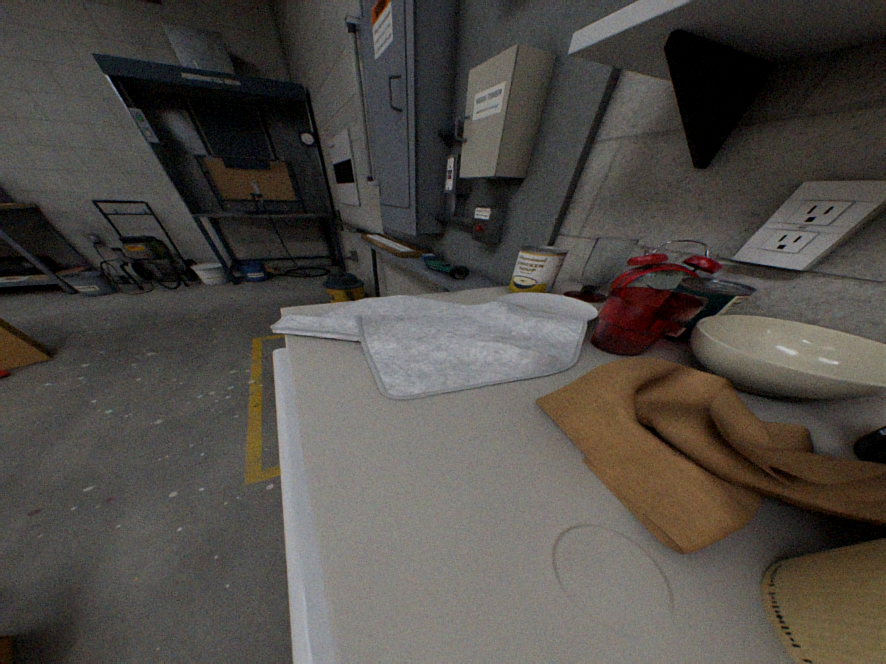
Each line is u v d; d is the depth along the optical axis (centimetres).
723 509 14.5
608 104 45.2
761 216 35.2
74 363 151.6
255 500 87.8
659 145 41.4
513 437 21.3
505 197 69.0
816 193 29.7
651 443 16.6
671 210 42.9
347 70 129.7
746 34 25.2
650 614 12.4
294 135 251.7
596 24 26.8
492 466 19.0
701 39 25.9
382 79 79.0
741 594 13.1
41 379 138.5
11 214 215.7
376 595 12.7
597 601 12.8
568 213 57.9
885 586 9.3
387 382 26.8
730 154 35.6
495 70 50.0
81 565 71.6
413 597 12.7
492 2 54.5
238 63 220.5
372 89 86.3
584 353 33.2
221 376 144.9
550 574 13.6
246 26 209.1
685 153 39.3
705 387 21.8
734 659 11.3
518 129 54.2
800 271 34.0
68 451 101.9
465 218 81.2
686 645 11.6
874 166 27.7
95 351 163.0
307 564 17.9
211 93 217.2
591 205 53.2
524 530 15.4
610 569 13.9
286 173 259.8
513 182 65.2
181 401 127.2
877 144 27.1
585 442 20.0
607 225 51.9
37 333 180.3
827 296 32.9
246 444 106.9
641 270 39.9
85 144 223.5
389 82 70.7
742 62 28.9
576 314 42.5
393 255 111.4
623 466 18.1
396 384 26.5
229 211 266.9
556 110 50.9
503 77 49.1
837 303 32.4
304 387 26.0
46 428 111.1
